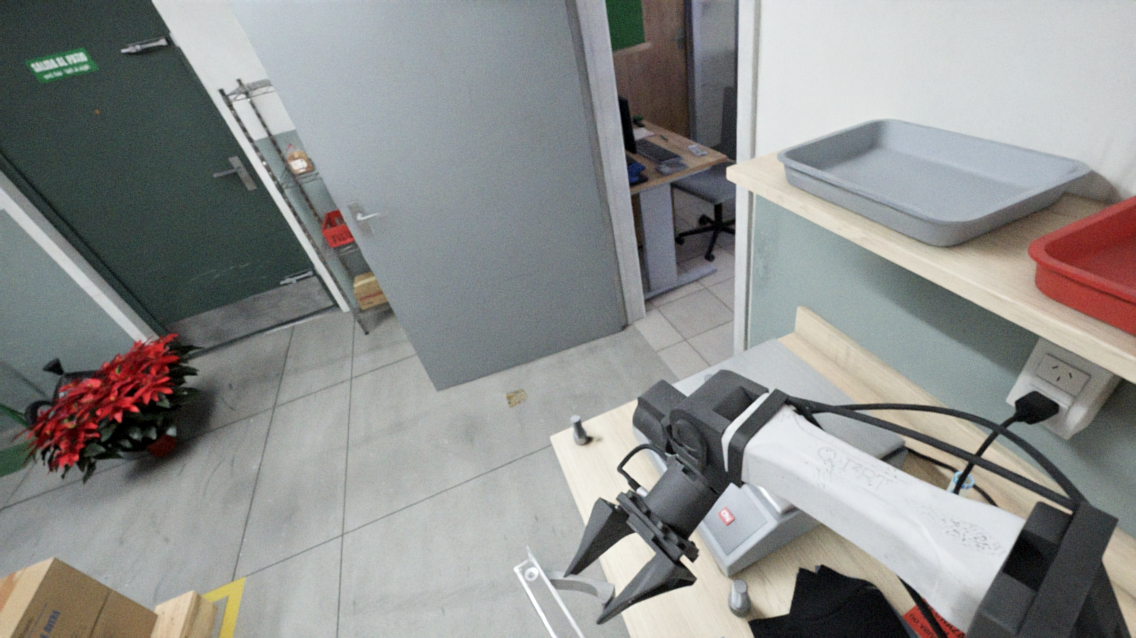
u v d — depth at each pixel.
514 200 2.027
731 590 0.682
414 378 2.614
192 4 2.255
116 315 2.825
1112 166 0.483
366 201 1.862
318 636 1.618
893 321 0.821
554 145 1.945
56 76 2.289
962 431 0.745
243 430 2.527
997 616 0.244
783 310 1.118
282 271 3.135
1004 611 0.245
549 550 1.713
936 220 0.457
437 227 1.999
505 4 1.632
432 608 1.625
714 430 0.393
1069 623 0.233
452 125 1.797
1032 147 0.542
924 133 0.629
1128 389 0.537
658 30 3.734
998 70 0.546
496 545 1.764
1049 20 0.488
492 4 1.621
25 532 2.229
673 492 0.461
